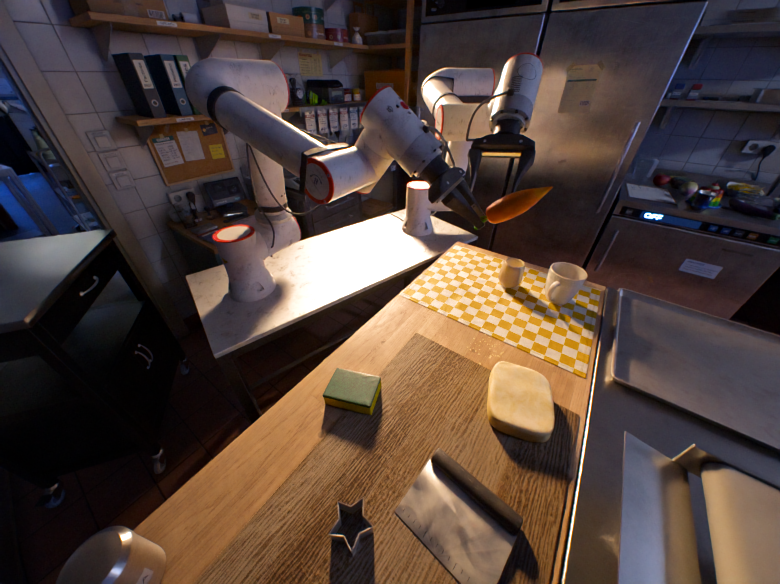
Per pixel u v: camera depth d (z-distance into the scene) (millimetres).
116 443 1142
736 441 511
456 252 1064
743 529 306
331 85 1893
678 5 1152
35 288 855
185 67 1256
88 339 1162
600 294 864
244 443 504
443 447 499
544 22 1429
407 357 661
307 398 577
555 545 393
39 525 1090
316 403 568
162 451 1240
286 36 1528
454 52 1702
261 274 913
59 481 1139
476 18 1578
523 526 410
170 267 1708
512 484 454
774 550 291
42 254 1020
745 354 674
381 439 510
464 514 415
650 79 1295
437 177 504
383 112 476
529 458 485
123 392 1094
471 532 399
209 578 364
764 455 491
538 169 1736
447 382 607
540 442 502
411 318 772
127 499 1165
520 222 1951
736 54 1534
